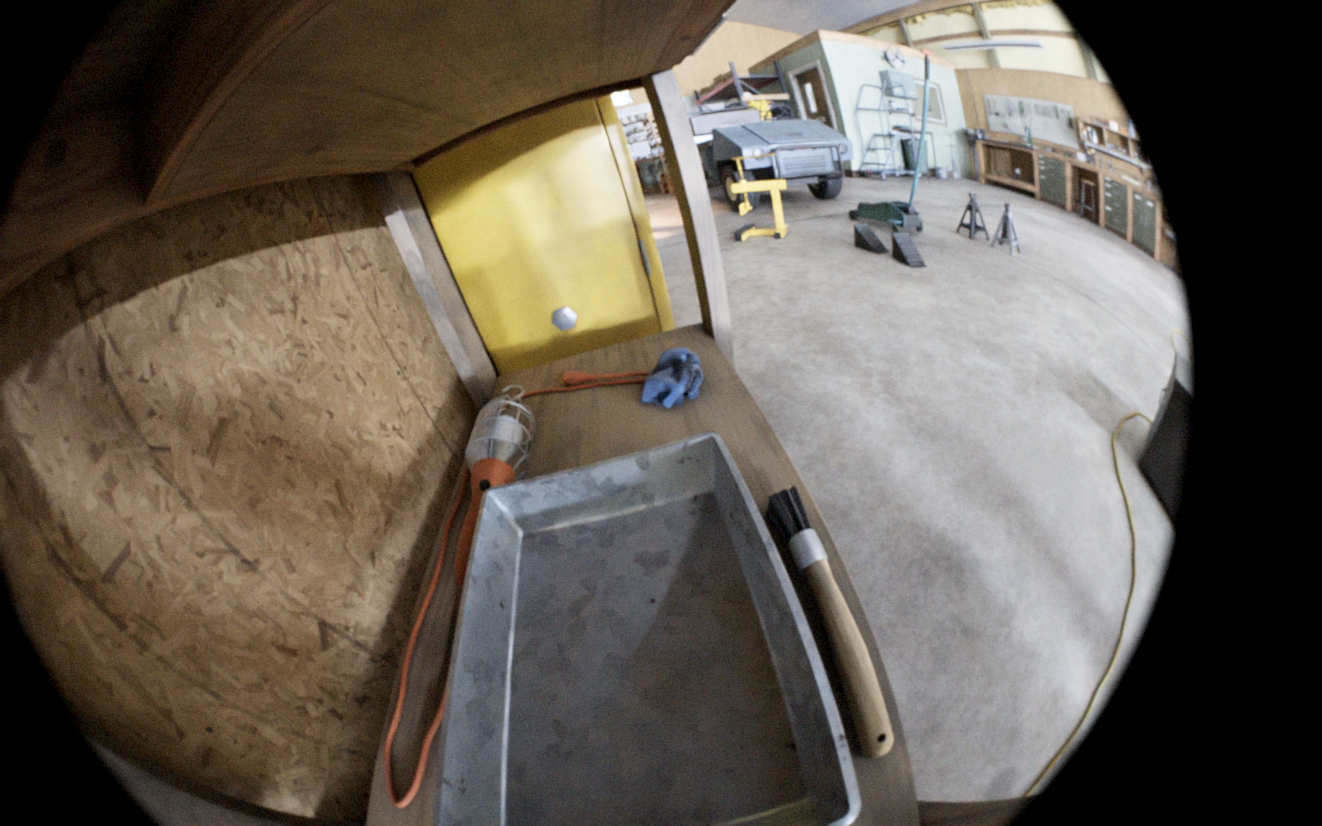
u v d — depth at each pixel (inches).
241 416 10.30
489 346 37.20
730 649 8.88
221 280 9.66
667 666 9.11
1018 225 44.43
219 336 9.56
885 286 40.33
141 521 4.56
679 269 70.84
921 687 7.69
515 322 35.72
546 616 11.97
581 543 14.56
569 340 36.75
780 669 7.54
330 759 6.73
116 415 4.35
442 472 24.84
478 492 15.91
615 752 6.96
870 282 42.69
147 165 2.98
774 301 46.49
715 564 11.77
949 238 48.59
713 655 8.92
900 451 20.12
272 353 12.54
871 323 34.37
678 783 5.57
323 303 16.43
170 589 4.76
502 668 10.03
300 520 12.07
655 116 19.46
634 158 318.85
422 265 22.91
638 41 10.69
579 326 35.89
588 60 12.18
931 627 9.94
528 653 10.75
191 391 7.94
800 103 170.53
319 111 7.11
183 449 7.17
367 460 17.71
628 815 4.95
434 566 15.56
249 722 4.73
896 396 24.37
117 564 2.94
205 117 3.26
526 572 14.00
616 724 7.81
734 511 11.89
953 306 30.42
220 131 4.24
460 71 9.46
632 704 8.29
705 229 21.42
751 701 7.14
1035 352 17.55
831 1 123.69
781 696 6.88
